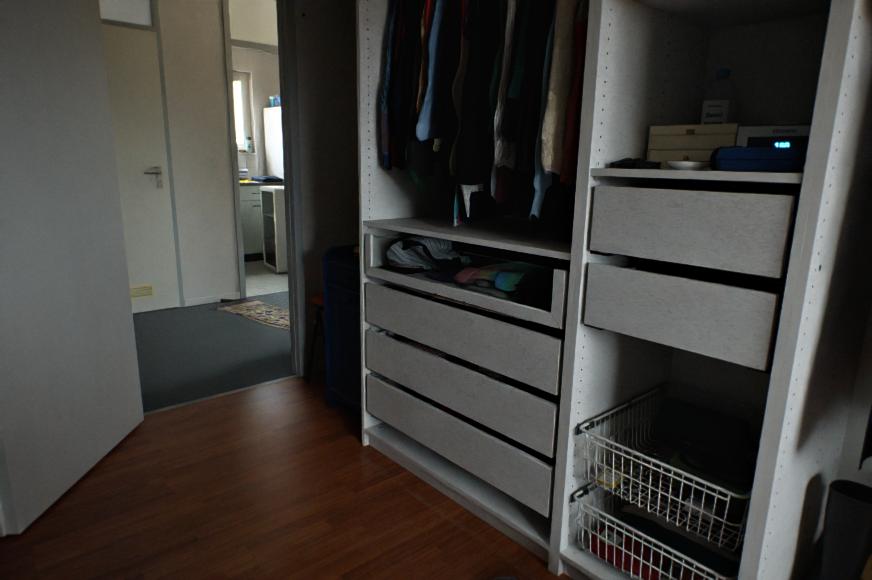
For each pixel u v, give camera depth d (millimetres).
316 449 2342
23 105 1760
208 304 4601
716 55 1659
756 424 1717
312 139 2918
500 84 1649
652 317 1322
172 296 4423
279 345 3631
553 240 1711
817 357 1213
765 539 1204
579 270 1449
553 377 1565
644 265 1591
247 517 1892
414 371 2045
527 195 1778
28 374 1798
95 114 2144
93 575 1618
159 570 1642
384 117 2060
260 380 3055
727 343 1201
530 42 1550
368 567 1671
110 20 3839
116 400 2318
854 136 1097
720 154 1199
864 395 1499
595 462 1674
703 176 1188
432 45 1849
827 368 1288
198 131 4353
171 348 3534
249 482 2095
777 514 1231
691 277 1771
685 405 1729
